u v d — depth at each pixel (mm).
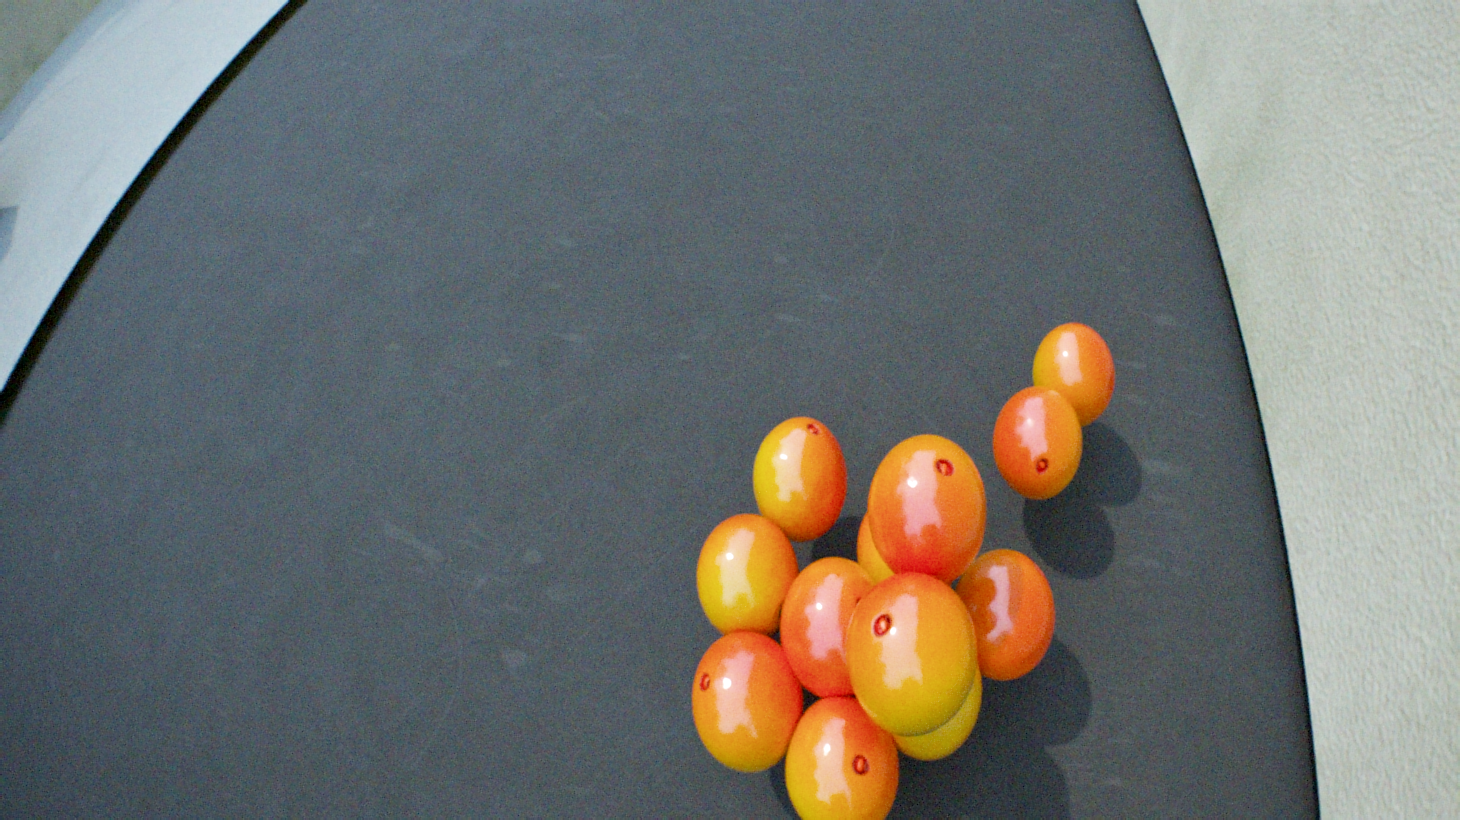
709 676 367
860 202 746
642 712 454
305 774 379
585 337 623
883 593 327
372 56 938
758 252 695
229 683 397
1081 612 519
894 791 360
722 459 567
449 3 1029
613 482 547
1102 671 494
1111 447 602
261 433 530
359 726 410
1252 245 626
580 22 958
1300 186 530
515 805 406
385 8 1046
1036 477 470
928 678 302
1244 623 518
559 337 622
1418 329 360
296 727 396
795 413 596
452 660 452
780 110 832
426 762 408
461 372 592
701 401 595
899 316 662
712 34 934
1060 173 808
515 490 534
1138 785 449
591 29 944
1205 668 497
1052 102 896
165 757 344
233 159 792
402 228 696
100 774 309
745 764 359
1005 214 755
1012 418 482
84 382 527
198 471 494
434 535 503
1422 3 339
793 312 655
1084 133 863
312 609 449
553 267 670
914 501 347
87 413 503
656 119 813
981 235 733
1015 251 724
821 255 698
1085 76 949
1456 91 311
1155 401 634
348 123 825
